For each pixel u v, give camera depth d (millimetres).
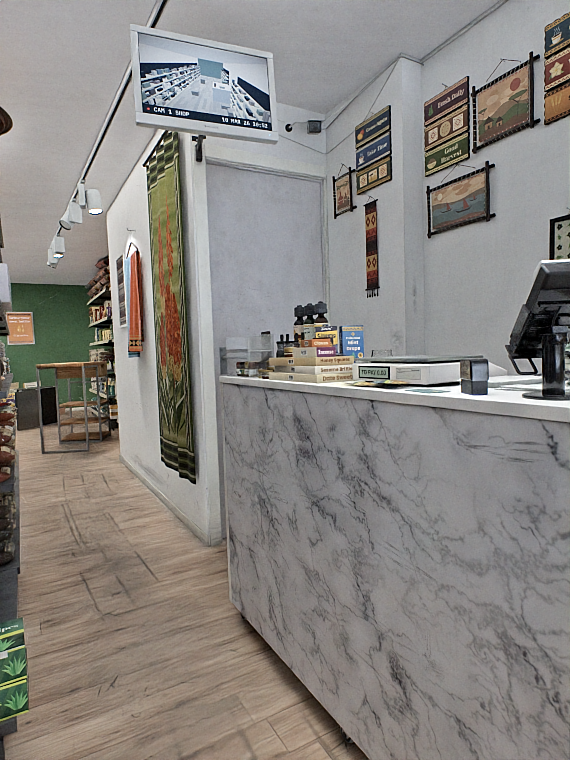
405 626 997
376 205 2504
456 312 2255
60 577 2285
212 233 2572
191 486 2801
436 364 1042
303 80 2480
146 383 3632
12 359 8797
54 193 4060
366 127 2508
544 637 725
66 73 2350
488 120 2022
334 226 2838
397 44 2210
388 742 1071
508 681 786
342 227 2770
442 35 2156
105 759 1246
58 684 1537
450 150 2211
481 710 838
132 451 4269
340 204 2743
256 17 2000
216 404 2611
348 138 2671
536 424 715
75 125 2880
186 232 2592
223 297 2619
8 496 2497
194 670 1583
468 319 2198
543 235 1864
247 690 1482
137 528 2896
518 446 743
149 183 3081
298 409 1326
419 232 2391
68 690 1508
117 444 5657
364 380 1218
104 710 1418
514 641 771
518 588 759
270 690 1478
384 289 2490
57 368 5747
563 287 734
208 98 1854
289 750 1254
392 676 1044
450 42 2183
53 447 5602
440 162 2266
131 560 2448
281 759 1228
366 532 1093
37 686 1531
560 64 1755
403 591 996
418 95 2349
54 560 2479
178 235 2605
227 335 2641
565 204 1784
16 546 2247
